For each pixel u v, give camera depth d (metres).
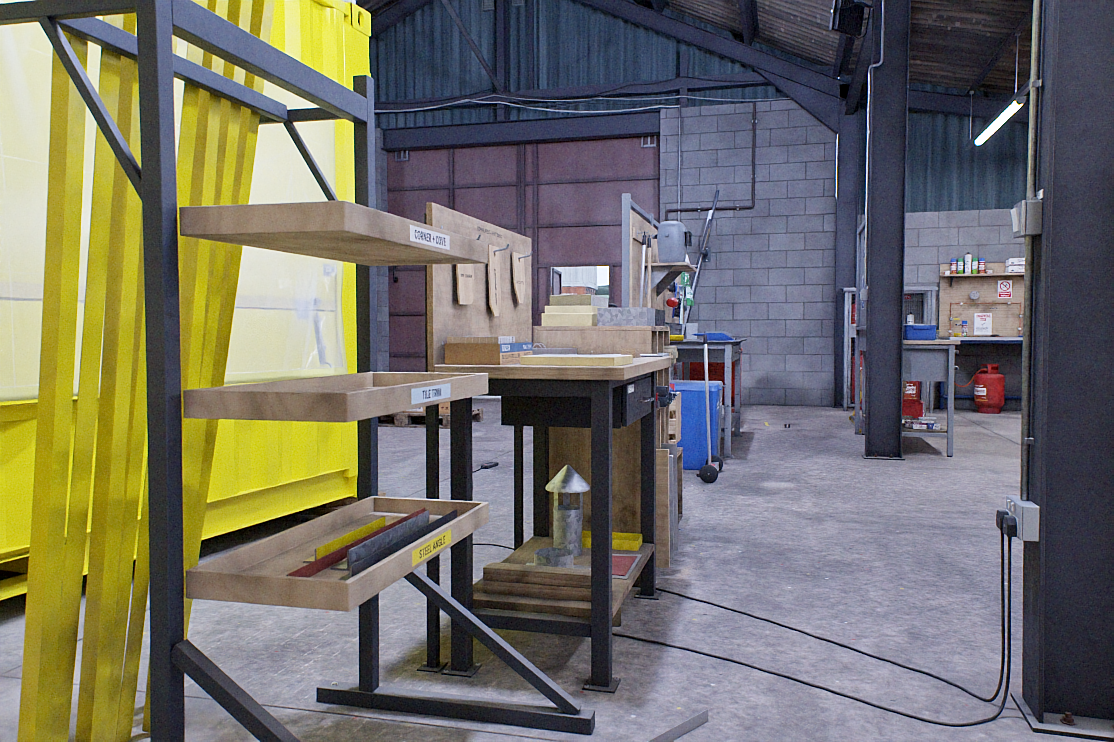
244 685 2.365
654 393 3.091
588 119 11.811
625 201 5.471
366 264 2.123
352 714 2.182
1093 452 2.132
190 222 1.490
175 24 1.490
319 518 1.934
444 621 2.868
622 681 2.377
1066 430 2.145
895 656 2.571
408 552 1.663
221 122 2.066
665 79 11.454
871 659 2.545
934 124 10.834
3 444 2.844
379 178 12.537
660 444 3.465
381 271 12.587
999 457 6.615
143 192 1.464
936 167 10.849
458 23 10.546
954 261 10.504
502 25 12.003
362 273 2.178
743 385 11.303
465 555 2.415
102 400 1.808
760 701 2.254
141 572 2.005
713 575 3.403
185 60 1.852
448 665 2.492
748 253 11.222
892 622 2.868
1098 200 2.109
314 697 2.283
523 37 12.155
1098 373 2.123
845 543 3.924
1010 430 8.412
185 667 1.485
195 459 2.139
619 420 2.596
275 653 2.595
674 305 6.855
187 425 2.046
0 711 2.230
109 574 1.840
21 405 2.856
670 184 11.449
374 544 1.745
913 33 9.275
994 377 10.058
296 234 1.473
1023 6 8.083
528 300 3.246
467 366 2.349
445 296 2.454
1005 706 2.241
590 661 2.520
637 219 5.655
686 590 3.206
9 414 2.819
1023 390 2.164
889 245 6.503
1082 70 2.108
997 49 9.217
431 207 2.359
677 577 3.375
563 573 2.458
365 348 2.184
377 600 2.235
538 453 3.206
